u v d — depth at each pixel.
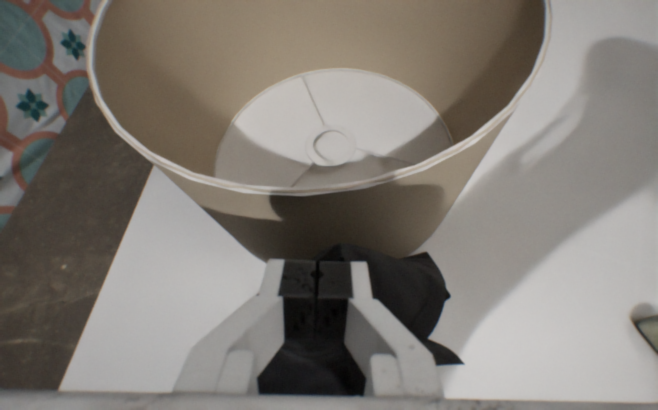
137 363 0.309
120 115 0.210
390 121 0.411
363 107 0.424
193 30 0.317
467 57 0.314
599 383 0.276
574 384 0.277
